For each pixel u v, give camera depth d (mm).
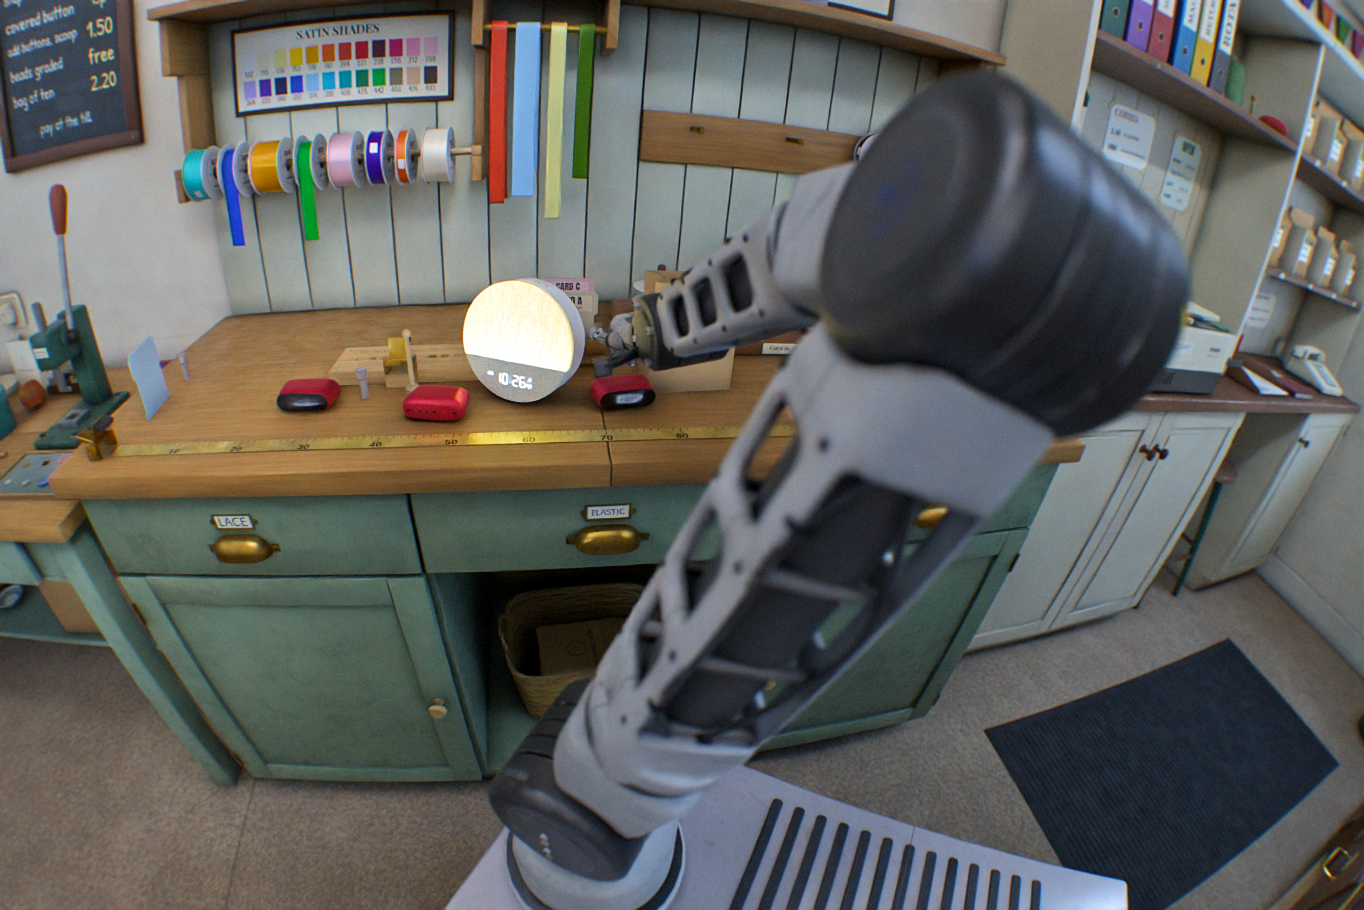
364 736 973
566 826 370
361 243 1068
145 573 697
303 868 936
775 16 920
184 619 754
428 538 754
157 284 1001
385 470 666
